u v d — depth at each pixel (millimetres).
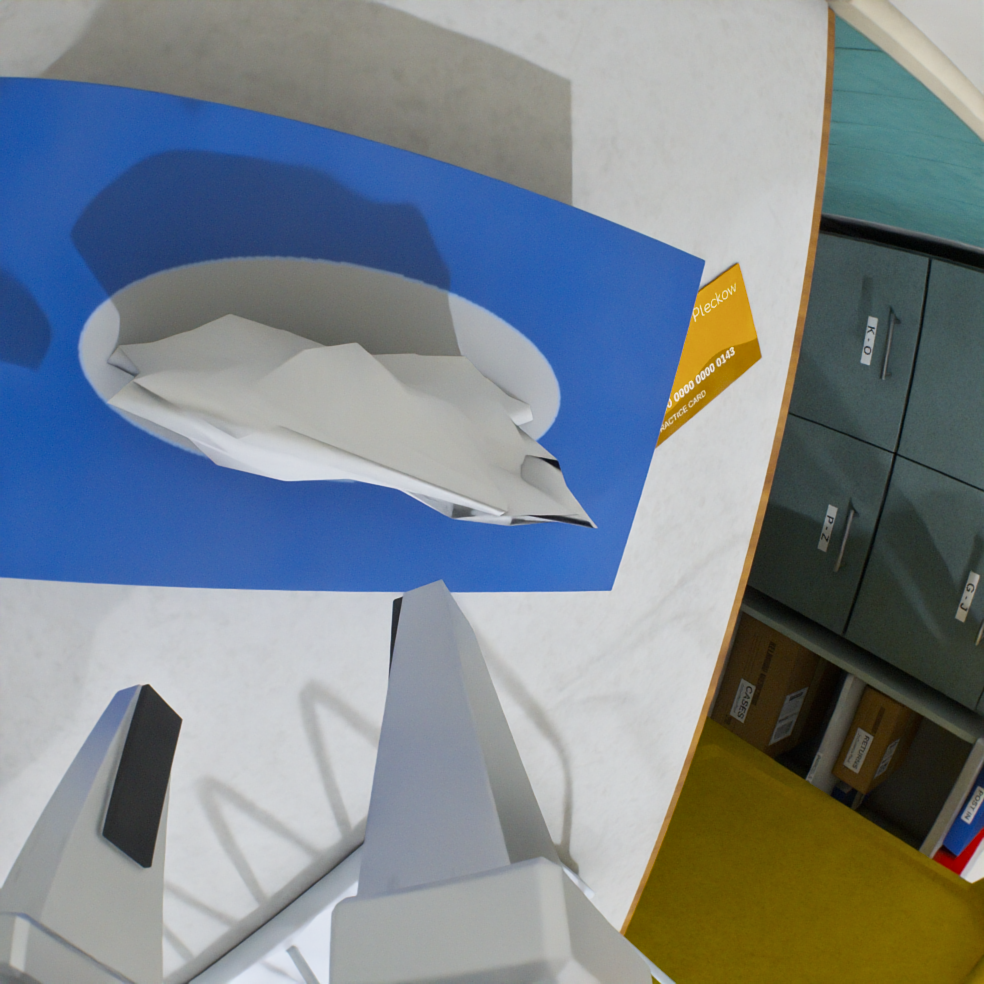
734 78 321
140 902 98
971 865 1674
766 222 362
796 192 368
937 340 1370
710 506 405
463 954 55
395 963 56
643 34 286
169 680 270
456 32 246
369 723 329
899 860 1237
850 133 713
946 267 1327
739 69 321
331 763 324
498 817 71
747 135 337
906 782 1900
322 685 309
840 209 1379
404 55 239
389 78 240
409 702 92
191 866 300
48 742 247
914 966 895
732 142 333
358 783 337
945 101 440
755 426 405
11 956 66
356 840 348
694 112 315
